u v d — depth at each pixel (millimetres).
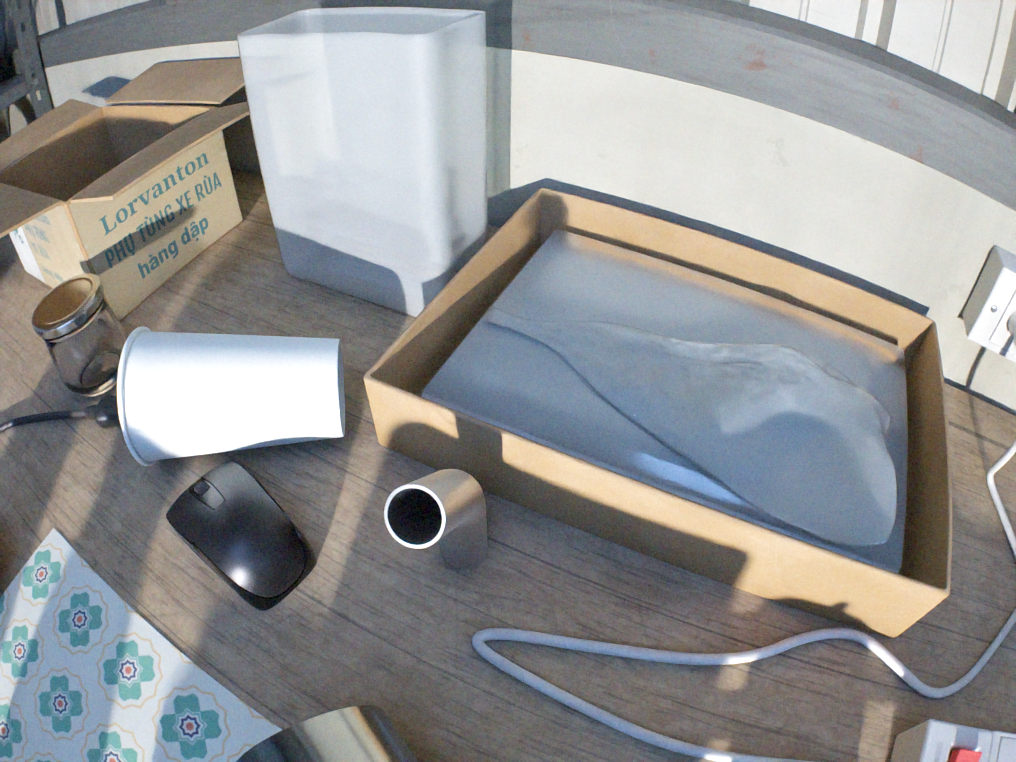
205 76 520
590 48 401
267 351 336
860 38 373
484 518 294
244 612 293
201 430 321
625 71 402
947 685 243
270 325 454
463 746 249
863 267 409
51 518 321
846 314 417
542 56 423
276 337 351
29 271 523
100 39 614
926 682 248
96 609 281
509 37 422
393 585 310
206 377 318
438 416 322
